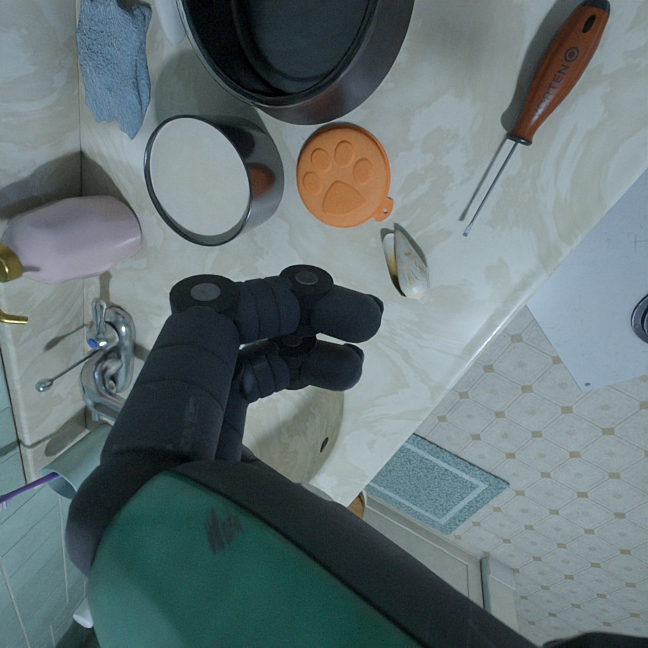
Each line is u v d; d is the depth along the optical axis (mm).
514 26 229
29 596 829
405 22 239
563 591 1678
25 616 864
